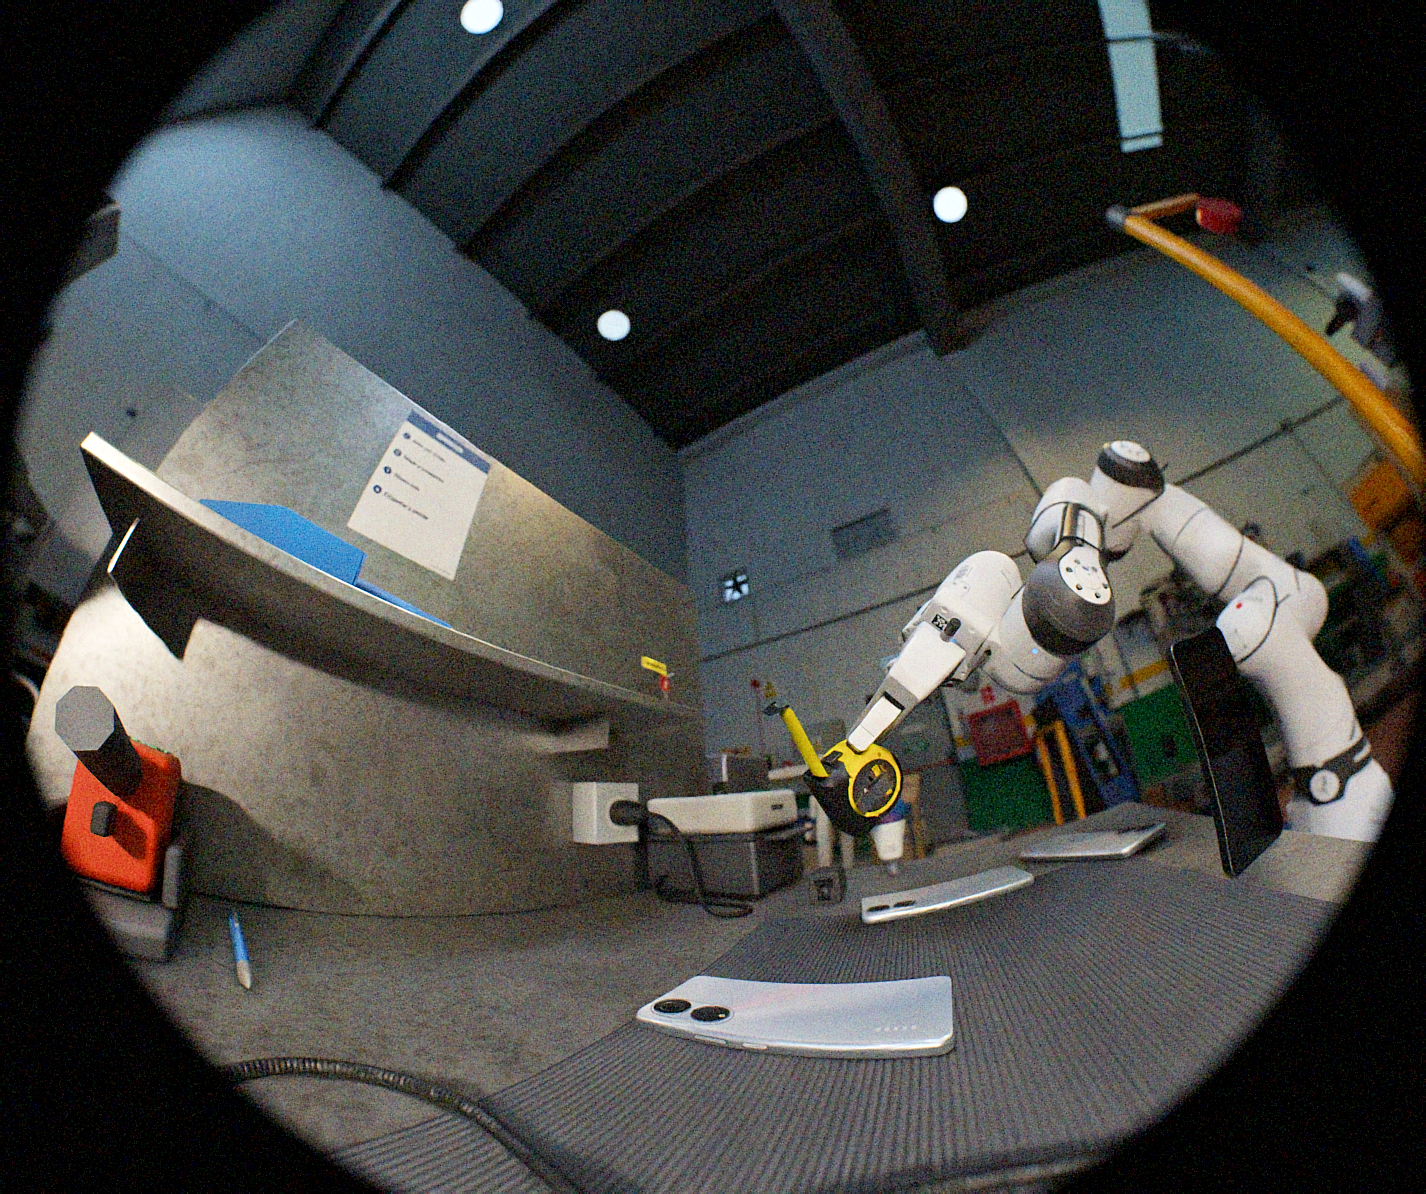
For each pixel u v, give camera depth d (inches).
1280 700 7.68
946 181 172.14
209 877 4.46
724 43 111.30
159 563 6.00
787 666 230.01
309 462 12.72
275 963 3.37
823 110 144.16
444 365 166.45
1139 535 143.39
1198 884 3.83
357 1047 2.36
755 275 230.37
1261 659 8.47
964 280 224.85
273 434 11.22
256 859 6.18
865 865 99.25
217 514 5.77
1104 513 18.73
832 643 221.11
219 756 6.61
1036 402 204.82
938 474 227.25
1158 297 164.36
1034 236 191.89
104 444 2.82
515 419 202.00
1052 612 11.84
